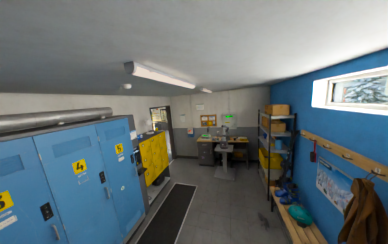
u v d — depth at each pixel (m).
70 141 1.268
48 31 0.367
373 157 0.972
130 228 1.958
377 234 0.932
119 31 0.398
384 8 0.404
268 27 0.455
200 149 3.953
